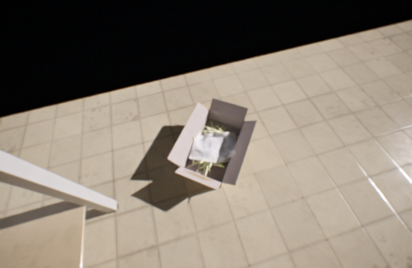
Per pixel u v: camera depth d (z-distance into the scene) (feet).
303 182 3.476
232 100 4.539
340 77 4.741
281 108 4.348
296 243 3.000
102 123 4.384
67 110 4.637
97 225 3.279
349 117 4.134
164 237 3.135
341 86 4.591
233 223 3.190
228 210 3.297
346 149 3.761
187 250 3.025
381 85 4.545
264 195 3.394
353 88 4.541
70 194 2.242
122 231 3.212
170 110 4.479
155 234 3.164
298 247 2.972
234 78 4.906
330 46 5.356
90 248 3.107
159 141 4.066
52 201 3.528
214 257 2.960
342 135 3.922
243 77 4.909
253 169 3.648
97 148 4.055
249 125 3.661
